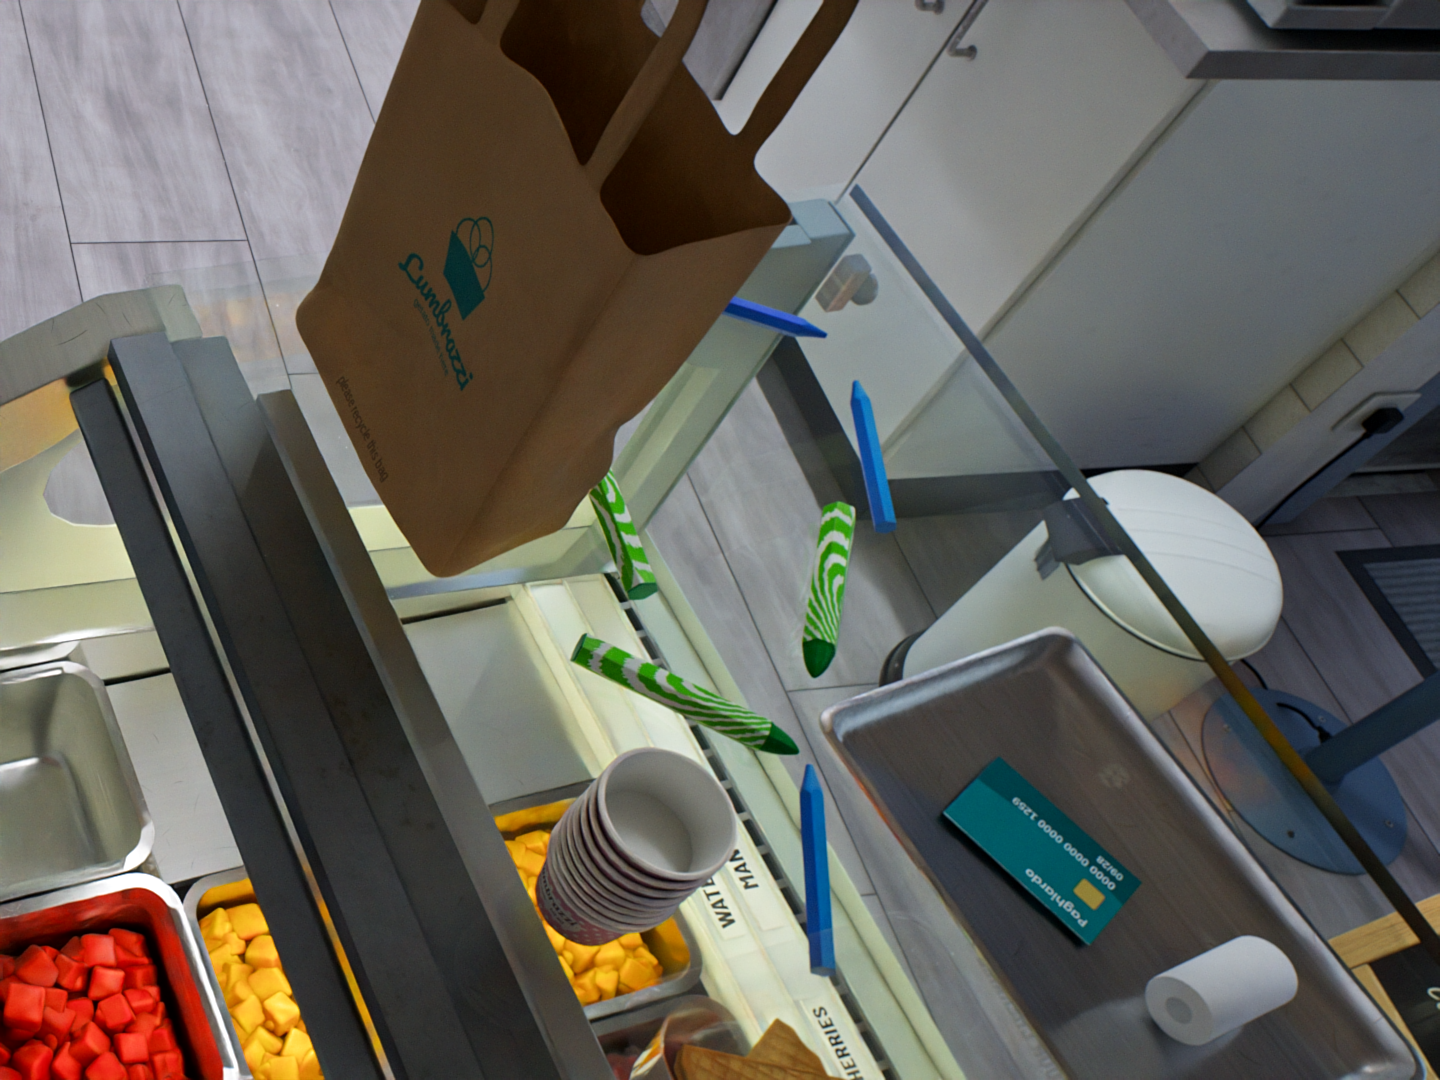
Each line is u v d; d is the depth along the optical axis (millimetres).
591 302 685
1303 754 2337
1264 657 2486
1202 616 1916
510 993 737
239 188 2757
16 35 2902
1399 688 2490
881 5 2319
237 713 821
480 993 735
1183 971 746
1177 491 2017
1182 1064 751
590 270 684
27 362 945
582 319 693
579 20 792
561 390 724
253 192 2756
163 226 2677
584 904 706
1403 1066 755
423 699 822
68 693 1183
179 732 1204
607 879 686
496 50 726
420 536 844
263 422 912
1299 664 2488
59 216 2655
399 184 816
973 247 2172
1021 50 2073
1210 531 1974
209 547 843
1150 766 840
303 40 3014
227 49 2966
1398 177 2024
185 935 1061
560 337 709
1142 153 1919
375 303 878
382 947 729
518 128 734
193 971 1048
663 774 704
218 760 812
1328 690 2467
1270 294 2193
